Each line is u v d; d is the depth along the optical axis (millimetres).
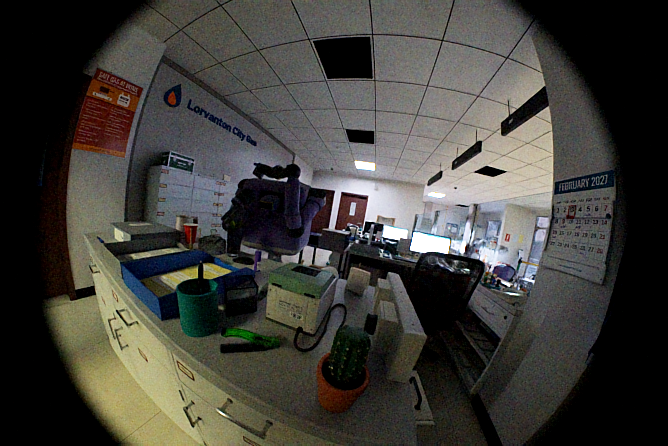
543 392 360
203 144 2126
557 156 553
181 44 1024
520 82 899
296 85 1874
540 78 726
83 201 793
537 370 456
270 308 373
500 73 936
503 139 1849
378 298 479
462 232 8054
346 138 3281
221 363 236
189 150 1944
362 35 1045
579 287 384
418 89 1567
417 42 988
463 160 2275
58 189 583
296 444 220
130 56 714
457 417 695
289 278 355
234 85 1879
